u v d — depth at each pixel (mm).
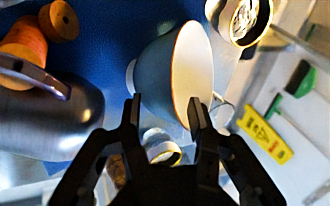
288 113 1531
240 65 1661
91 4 158
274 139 1634
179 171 112
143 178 100
